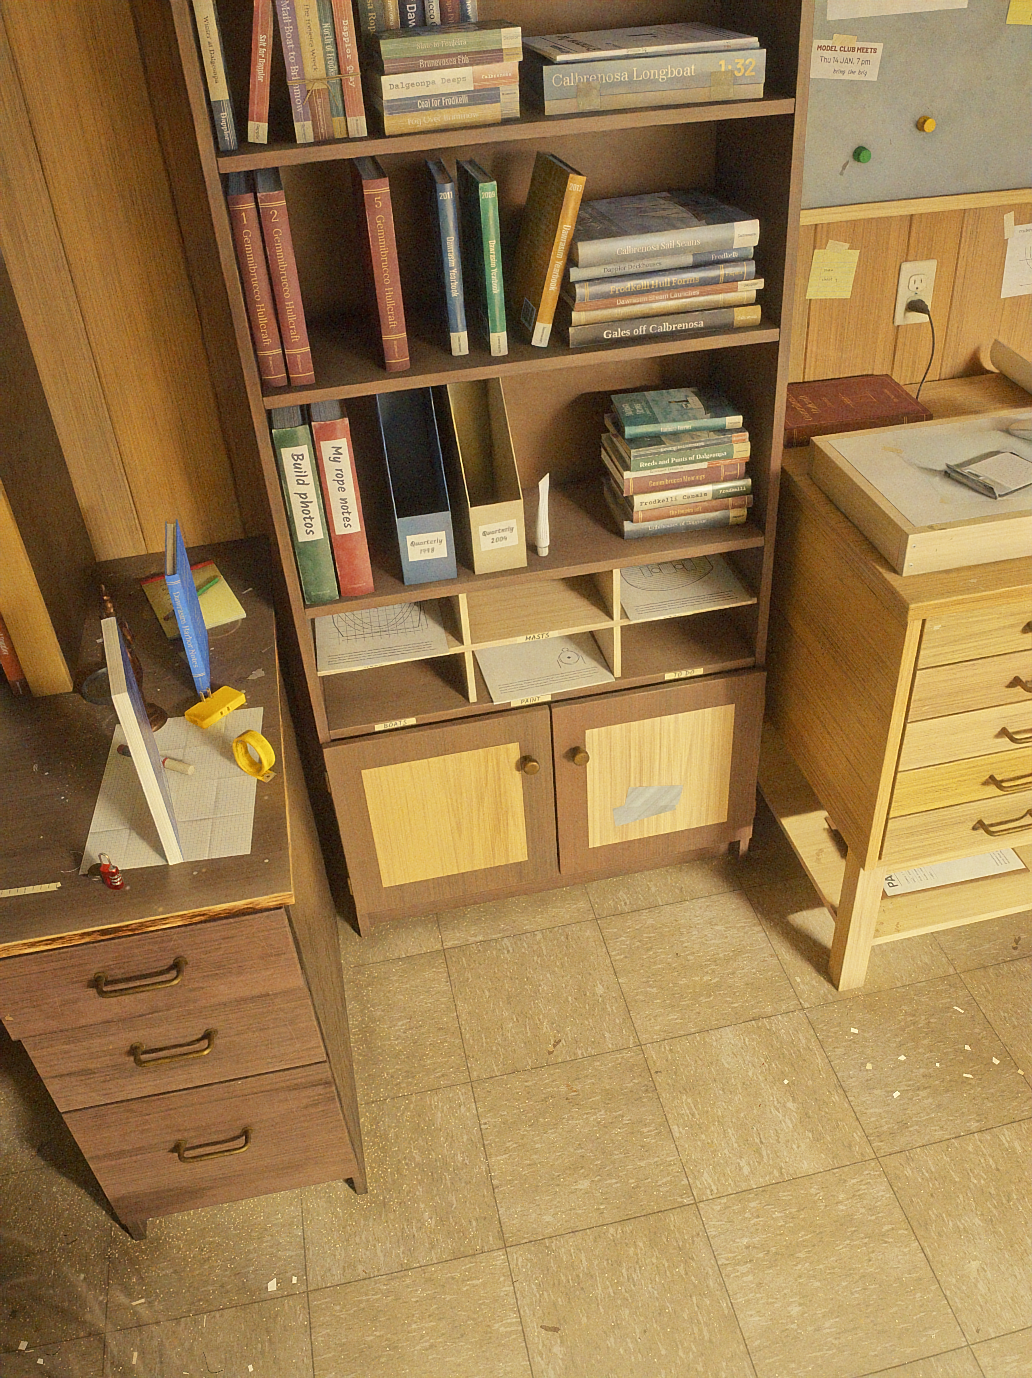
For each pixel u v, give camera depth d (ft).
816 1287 5.368
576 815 6.984
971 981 6.749
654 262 5.245
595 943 7.177
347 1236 5.723
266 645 5.731
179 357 5.974
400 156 5.552
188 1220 5.833
